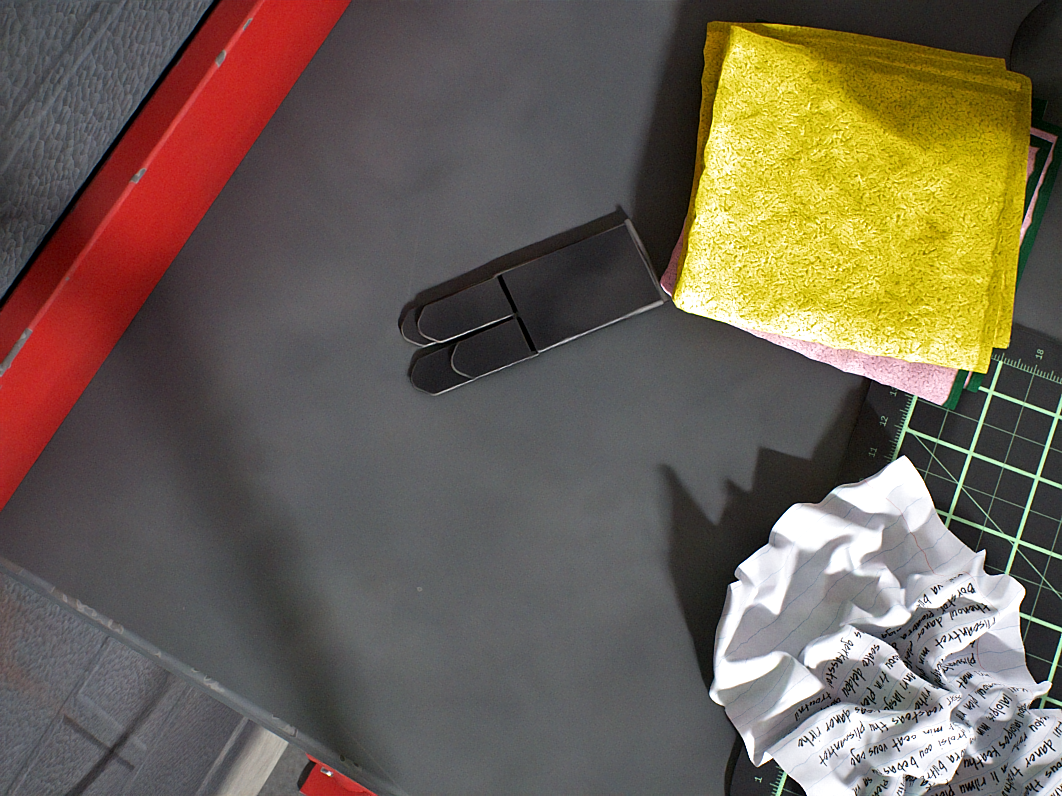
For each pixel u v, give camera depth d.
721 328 0.724
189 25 0.675
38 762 0.951
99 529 0.697
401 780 0.670
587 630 0.687
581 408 0.713
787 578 0.687
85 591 0.689
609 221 0.737
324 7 0.740
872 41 0.752
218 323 0.722
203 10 0.679
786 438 0.711
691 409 0.714
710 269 0.712
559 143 0.747
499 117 0.750
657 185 0.742
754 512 0.702
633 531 0.699
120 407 0.711
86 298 0.670
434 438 0.709
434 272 0.730
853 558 0.684
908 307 0.710
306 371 0.716
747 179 0.726
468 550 0.696
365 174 0.742
